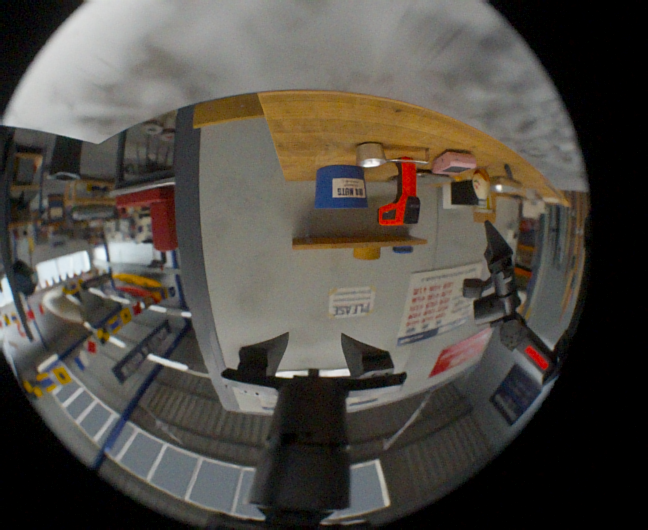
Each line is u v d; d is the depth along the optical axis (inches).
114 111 3.63
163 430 86.66
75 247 216.96
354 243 22.86
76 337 154.39
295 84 4.53
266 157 26.88
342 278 28.83
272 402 33.63
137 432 67.68
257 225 28.30
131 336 218.75
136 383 135.86
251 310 30.29
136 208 95.94
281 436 2.54
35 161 22.19
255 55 3.14
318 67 3.66
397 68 3.09
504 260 6.53
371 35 2.18
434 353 30.63
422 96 4.01
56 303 85.15
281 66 3.65
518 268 62.35
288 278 29.20
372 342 30.36
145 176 30.93
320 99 5.75
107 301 279.82
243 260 29.14
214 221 28.52
